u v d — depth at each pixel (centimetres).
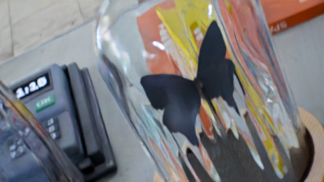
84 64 74.6
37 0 356.3
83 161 56.3
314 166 45.1
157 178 50.7
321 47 58.8
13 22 344.9
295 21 63.0
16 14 352.2
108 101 66.2
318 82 55.1
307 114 49.6
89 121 59.9
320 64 56.9
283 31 63.4
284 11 63.6
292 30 62.9
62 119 59.8
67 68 70.6
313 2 62.7
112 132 61.5
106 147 58.6
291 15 62.7
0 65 83.5
